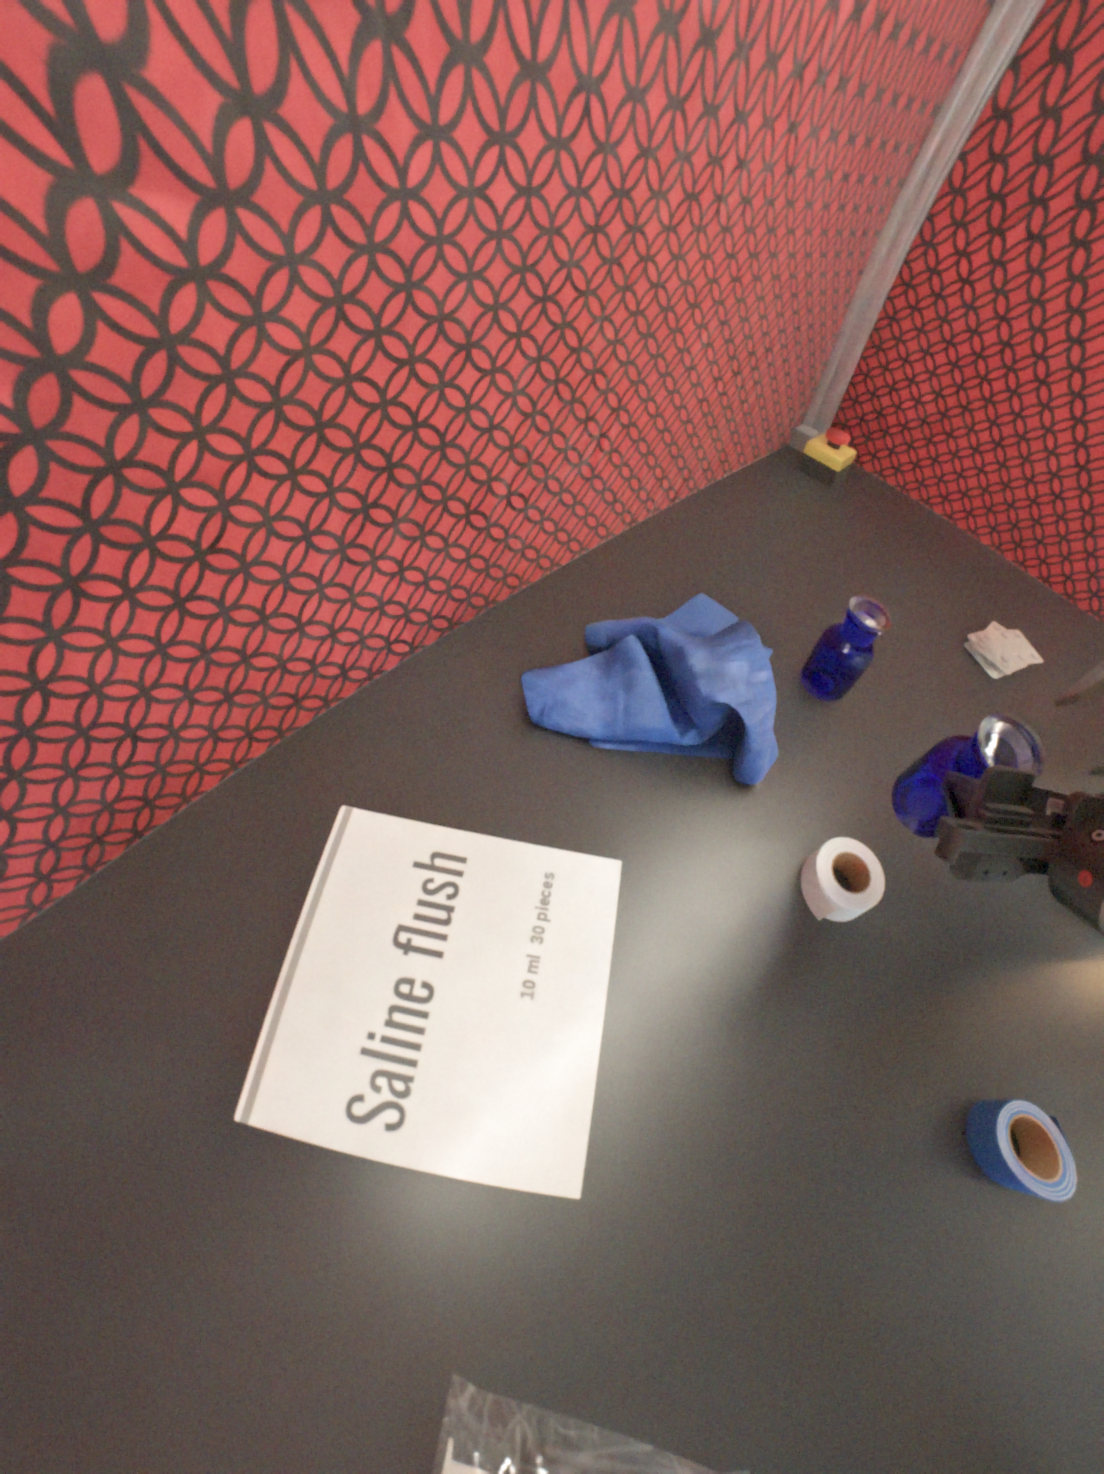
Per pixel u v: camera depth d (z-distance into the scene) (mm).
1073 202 575
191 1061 325
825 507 813
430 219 271
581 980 323
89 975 343
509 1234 294
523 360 400
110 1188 280
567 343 419
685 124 342
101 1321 254
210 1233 274
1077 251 587
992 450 751
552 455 505
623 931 417
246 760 456
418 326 317
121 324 206
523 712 522
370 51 212
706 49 322
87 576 262
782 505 795
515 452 467
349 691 508
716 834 472
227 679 389
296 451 317
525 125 270
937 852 234
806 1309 284
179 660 345
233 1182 290
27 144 172
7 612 240
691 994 395
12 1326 254
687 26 305
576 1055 298
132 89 179
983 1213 319
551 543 602
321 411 311
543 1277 283
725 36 327
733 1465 251
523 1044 298
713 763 513
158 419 242
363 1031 291
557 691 498
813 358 774
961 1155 338
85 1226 271
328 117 213
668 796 488
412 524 435
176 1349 251
